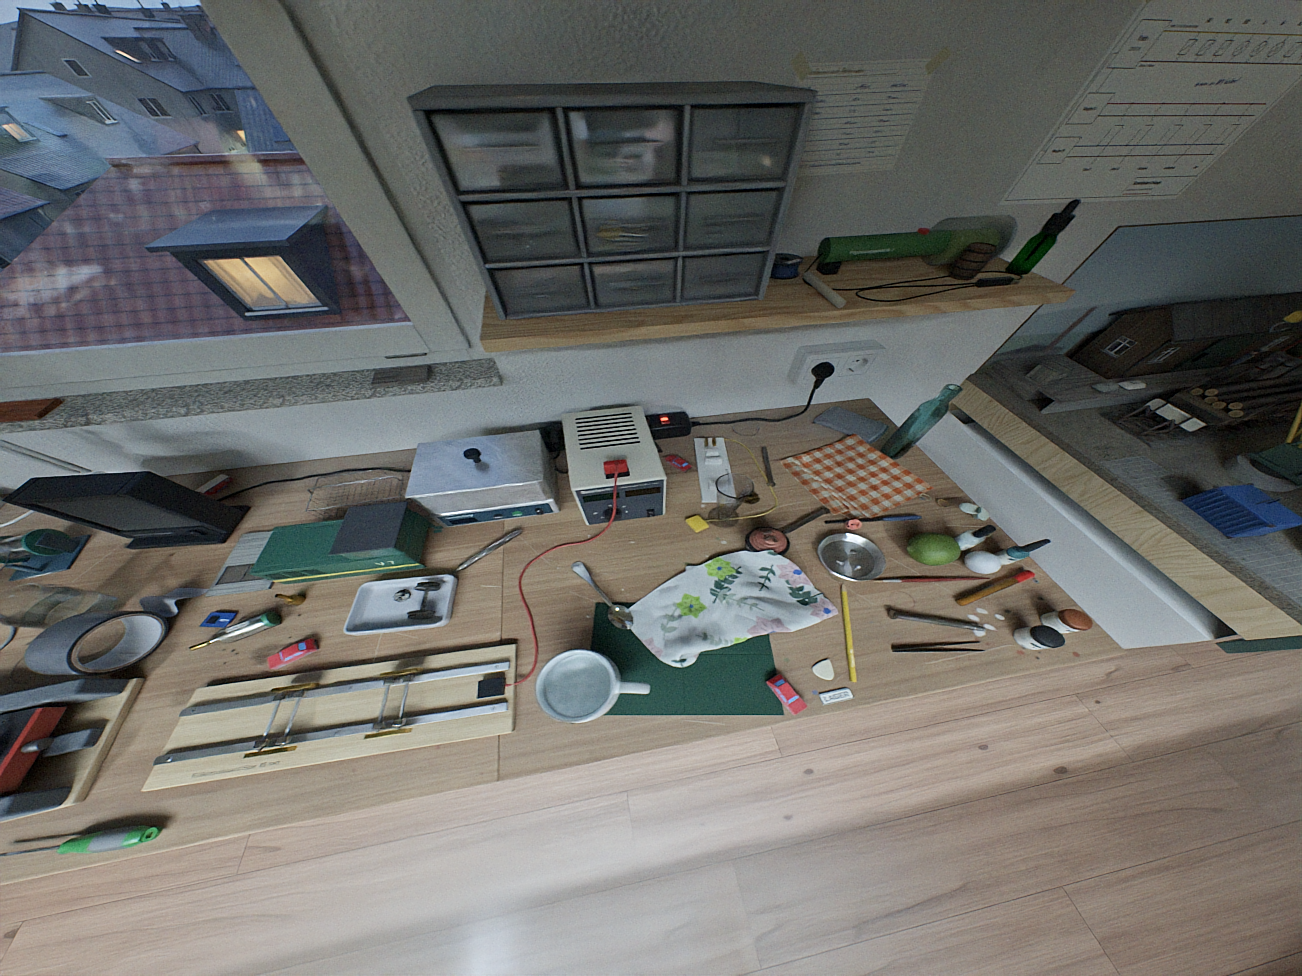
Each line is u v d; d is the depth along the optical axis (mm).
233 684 490
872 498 698
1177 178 560
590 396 753
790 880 887
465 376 644
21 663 518
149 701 487
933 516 677
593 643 533
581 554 628
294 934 835
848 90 412
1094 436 747
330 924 844
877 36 380
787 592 579
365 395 628
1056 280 692
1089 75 436
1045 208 568
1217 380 801
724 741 1065
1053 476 770
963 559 620
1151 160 531
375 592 582
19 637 541
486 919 849
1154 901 864
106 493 520
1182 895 870
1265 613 546
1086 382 797
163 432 658
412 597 576
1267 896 869
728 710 478
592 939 829
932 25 379
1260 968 801
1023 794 988
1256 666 1191
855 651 526
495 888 880
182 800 423
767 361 750
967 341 796
